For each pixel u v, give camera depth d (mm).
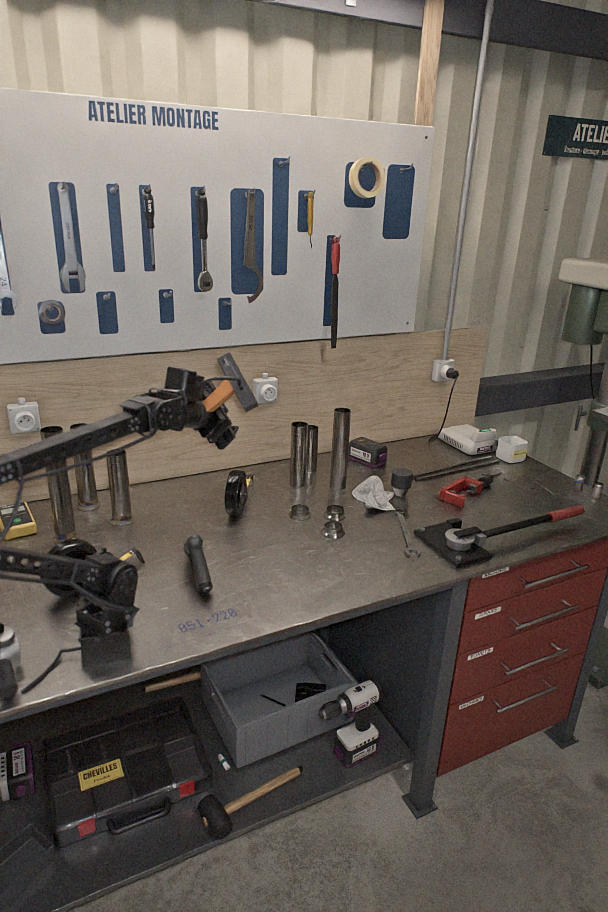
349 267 1908
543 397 2563
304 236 1806
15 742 1852
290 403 2017
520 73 2086
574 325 2323
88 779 1660
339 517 1715
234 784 1745
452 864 1747
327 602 1373
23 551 990
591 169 2425
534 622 1704
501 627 1719
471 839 1816
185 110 1545
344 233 1859
